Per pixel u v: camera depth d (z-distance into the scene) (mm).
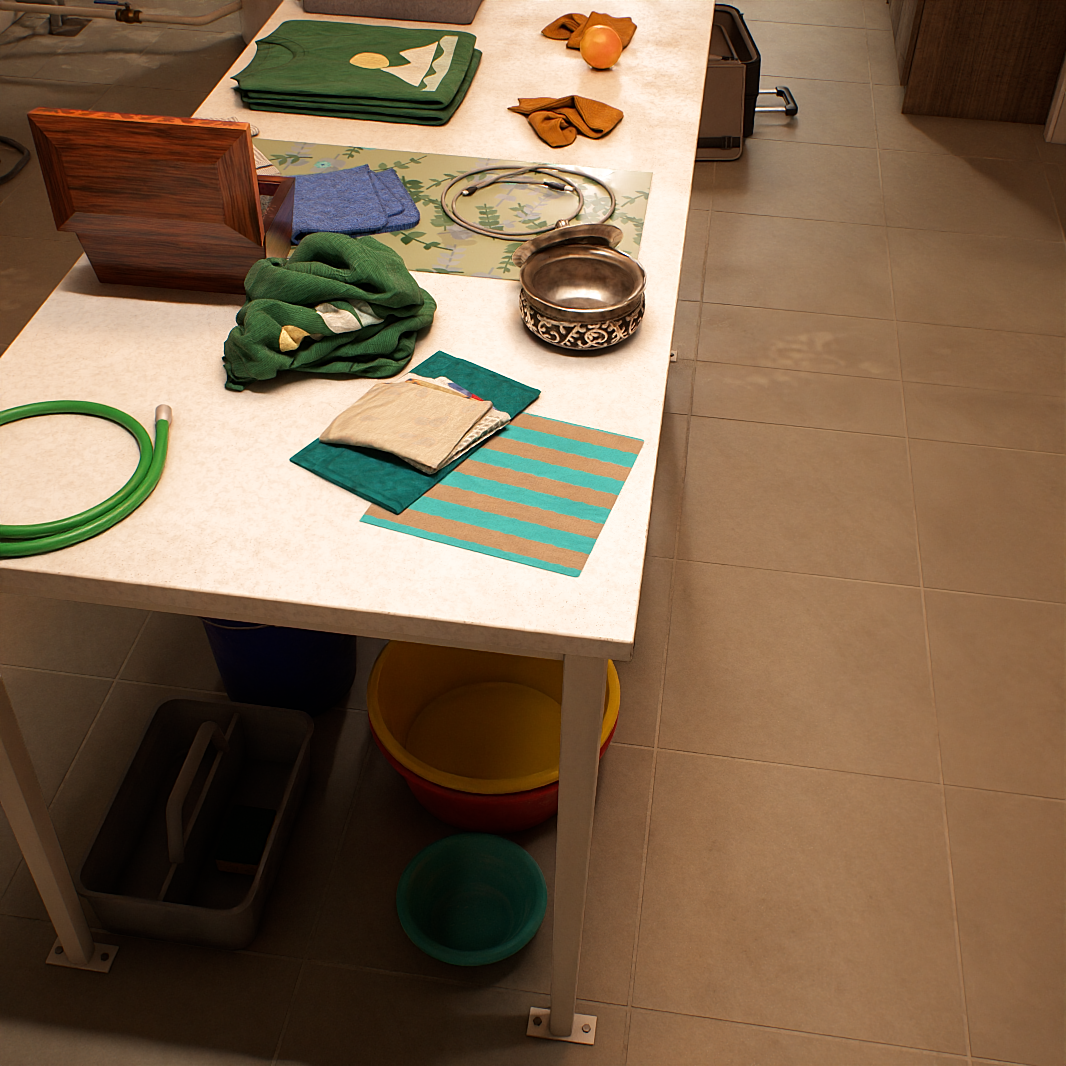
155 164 1464
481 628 1225
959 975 1848
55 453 1394
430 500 1349
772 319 3090
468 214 1791
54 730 2137
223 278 1615
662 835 2010
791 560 2474
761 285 3201
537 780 1860
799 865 1976
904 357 2984
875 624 2354
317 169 1879
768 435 2759
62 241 3290
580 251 1601
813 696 2225
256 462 1390
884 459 2707
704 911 1914
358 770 2090
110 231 1544
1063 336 3062
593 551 1298
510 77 2134
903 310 3131
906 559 2483
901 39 3973
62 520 1296
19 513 1322
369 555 1287
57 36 4246
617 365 1536
